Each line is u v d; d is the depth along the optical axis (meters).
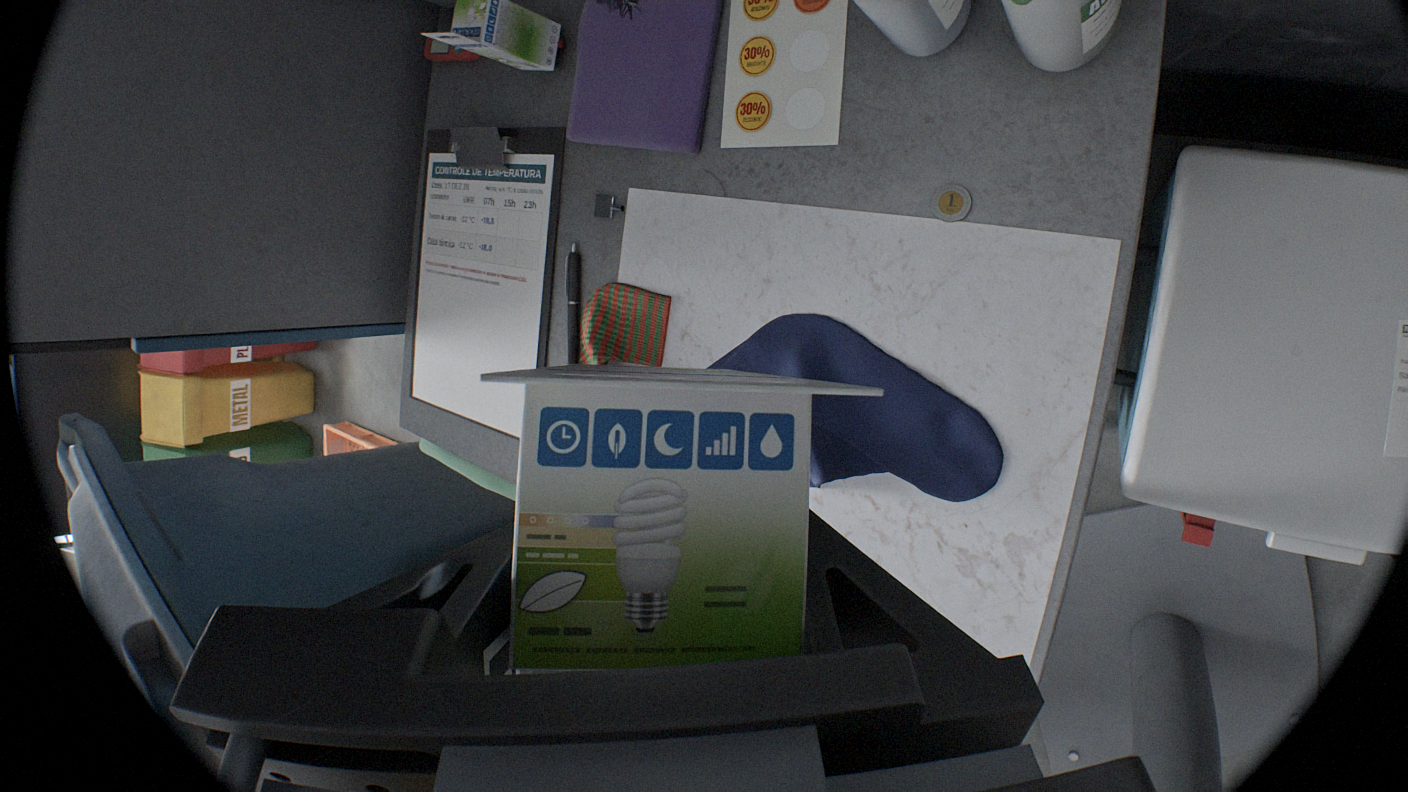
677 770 0.059
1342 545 0.567
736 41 0.517
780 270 0.496
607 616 0.092
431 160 0.724
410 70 0.749
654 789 0.057
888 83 0.453
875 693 0.063
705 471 0.097
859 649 0.068
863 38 0.463
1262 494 0.612
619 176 0.583
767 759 0.060
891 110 0.452
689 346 0.541
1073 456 0.390
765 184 0.505
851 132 0.468
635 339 0.566
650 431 0.097
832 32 0.474
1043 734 1.081
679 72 0.537
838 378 0.467
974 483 0.419
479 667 0.083
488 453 0.678
